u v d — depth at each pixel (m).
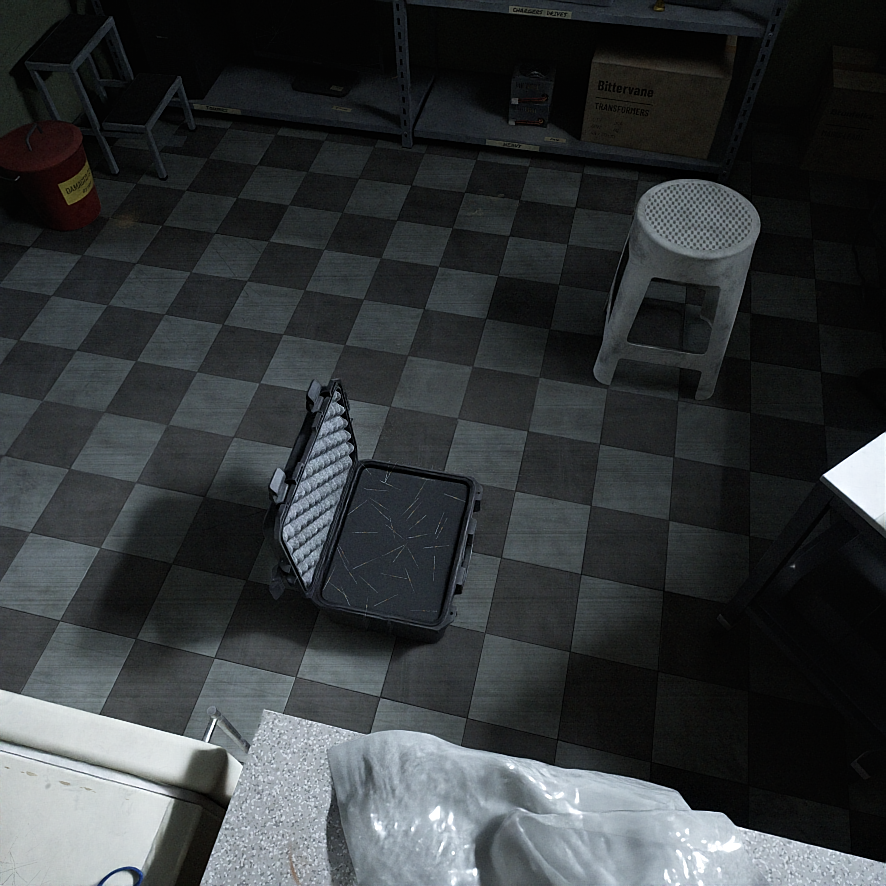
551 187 2.757
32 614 1.842
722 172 2.687
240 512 1.994
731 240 1.838
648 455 2.073
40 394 2.239
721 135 2.787
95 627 1.818
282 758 0.785
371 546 1.793
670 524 1.949
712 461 2.058
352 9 2.723
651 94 2.571
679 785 1.592
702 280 1.864
